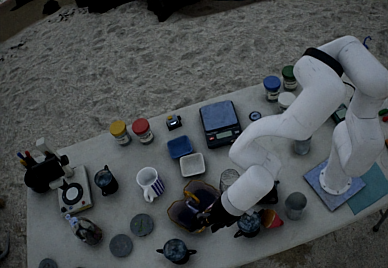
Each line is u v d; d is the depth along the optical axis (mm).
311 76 669
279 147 1274
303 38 2715
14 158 2533
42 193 1354
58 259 1153
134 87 2723
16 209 2219
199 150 1337
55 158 1107
